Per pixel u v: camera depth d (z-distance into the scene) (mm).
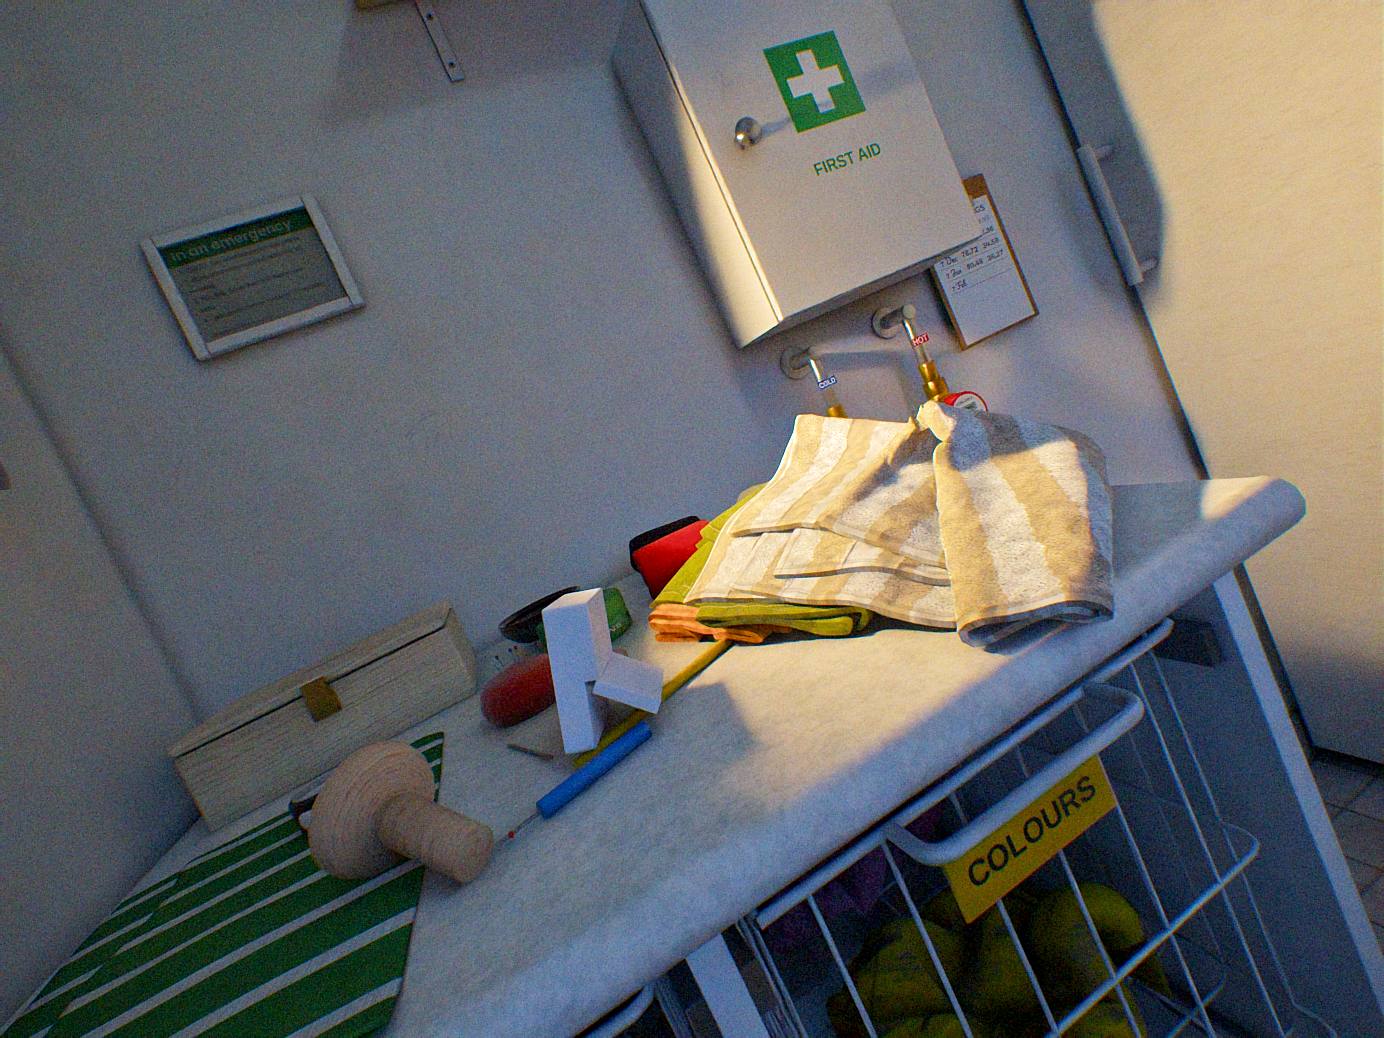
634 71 916
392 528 849
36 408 750
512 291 908
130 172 788
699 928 247
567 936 246
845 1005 545
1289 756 407
